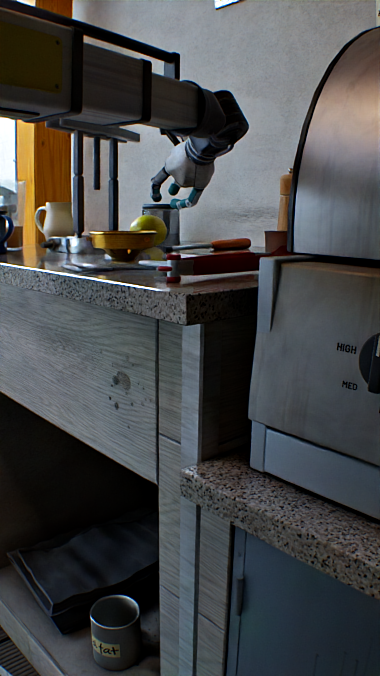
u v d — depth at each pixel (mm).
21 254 966
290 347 483
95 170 1011
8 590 1205
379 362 381
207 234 1451
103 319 656
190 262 586
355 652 444
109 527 1338
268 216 1290
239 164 1332
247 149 1305
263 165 1277
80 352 709
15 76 489
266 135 1256
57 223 1203
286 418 490
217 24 1309
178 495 597
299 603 487
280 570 499
